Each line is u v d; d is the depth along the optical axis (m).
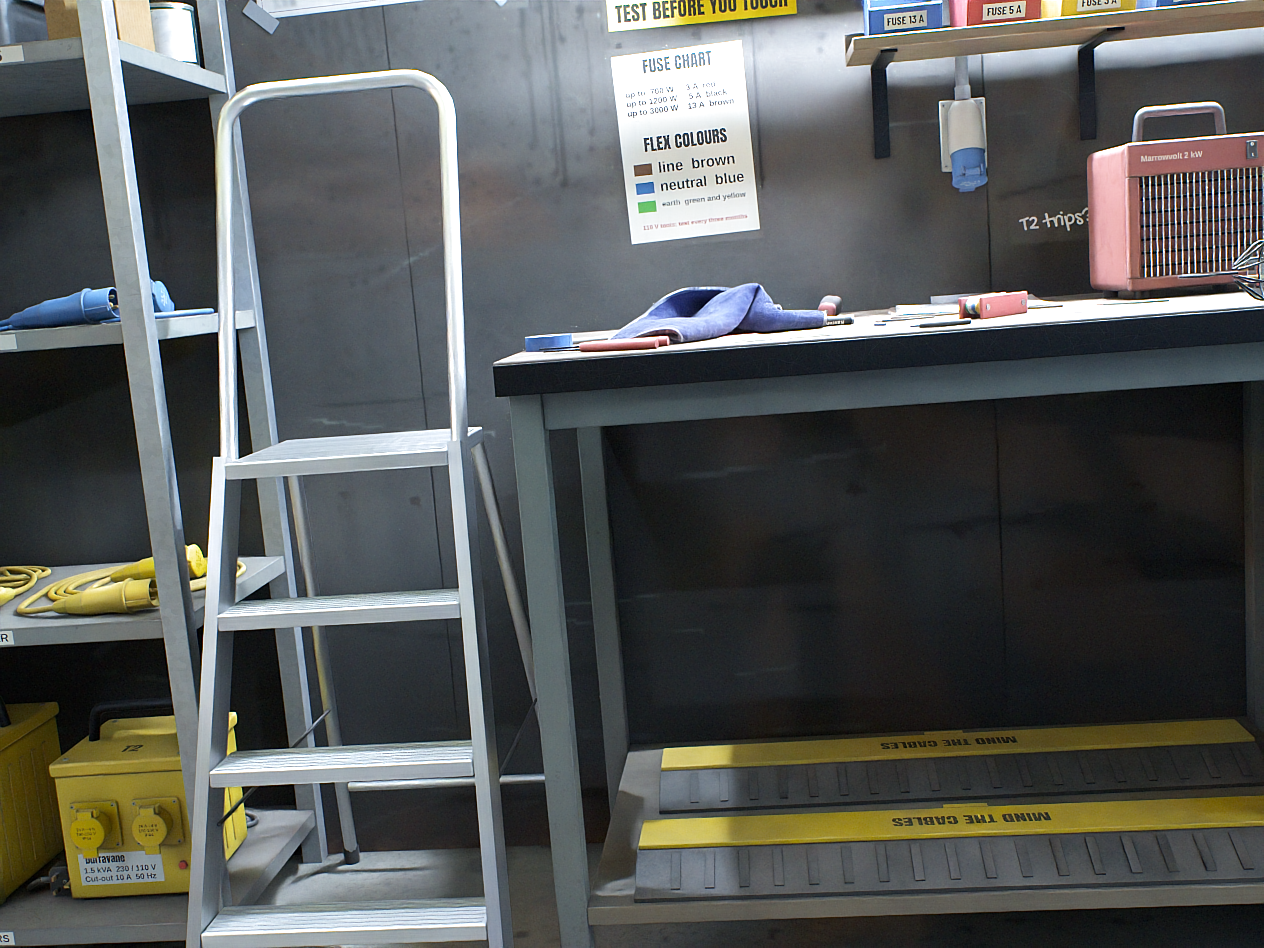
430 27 2.259
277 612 1.850
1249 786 2.024
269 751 1.892
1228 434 2.253
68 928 2.071
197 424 2.402
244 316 2.283
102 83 1.858
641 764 2.312
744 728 2.404
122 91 1.884
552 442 2.353
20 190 2.363
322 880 2.403
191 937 1.801
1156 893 1.736
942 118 2.204
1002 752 2.124
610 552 2.323
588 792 2.448
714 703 2.401
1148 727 2.168
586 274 2.300
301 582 2.432
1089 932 2.013
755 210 2.258
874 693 2.373
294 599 1.919
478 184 2.292
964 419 2.286
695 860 1.853
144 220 2.352
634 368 1.654
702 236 2.275
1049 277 2.238
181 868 2.126
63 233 2.368
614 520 2.365
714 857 1.853
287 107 2.299
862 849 1.838
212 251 2.351
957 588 2.332
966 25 2.011
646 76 2.238
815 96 2.224
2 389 2.421
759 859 1.842
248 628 1.856
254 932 1.792
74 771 2.111
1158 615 2.310
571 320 2.315
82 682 2.499
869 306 2.269
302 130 2.304
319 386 2.371
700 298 1.912
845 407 1.677
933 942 2.020
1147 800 1.892
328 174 2.311
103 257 2.369
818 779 2.116
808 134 2.234
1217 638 2.308
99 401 2.410
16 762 2.217
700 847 1.875
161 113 2.320
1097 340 1.602
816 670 2.377
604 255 2.294
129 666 2.486
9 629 2.002
